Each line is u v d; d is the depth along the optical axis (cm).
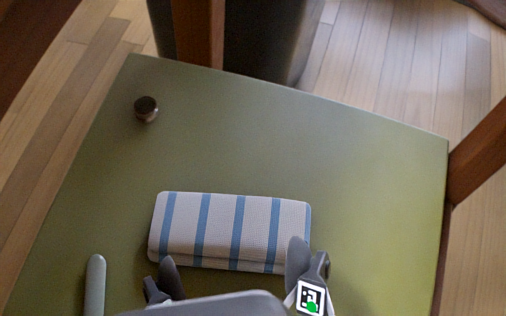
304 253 26.1
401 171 37.0
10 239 86.4
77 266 36.2
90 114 94.5
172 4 41.8
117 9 104.9
